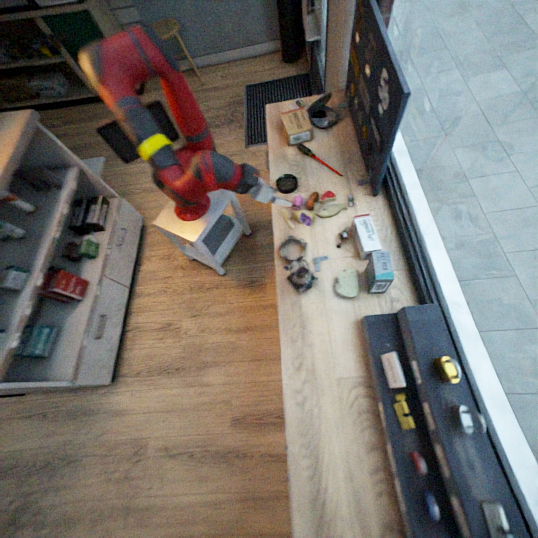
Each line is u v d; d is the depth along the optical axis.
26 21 2.582
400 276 0.937
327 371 0.843
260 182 0.829
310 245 1.043
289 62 2.684
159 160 0.759
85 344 1.362
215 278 1.779
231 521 1.235
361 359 0.842
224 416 1.418
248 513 1.237
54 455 1.472
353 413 0.784
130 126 0.740
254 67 2.760
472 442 0.610
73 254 1.533
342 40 1.215
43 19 2.285
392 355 0.726
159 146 0.757
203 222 1.396
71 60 2.524
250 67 2.771
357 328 0.884
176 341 1.635
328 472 0.736
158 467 1.368
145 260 1.930
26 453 1.500
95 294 1.460
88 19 2.278
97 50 0.709
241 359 1.530
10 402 1.634
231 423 1.399
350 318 0.902
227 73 2.789
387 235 1.012
